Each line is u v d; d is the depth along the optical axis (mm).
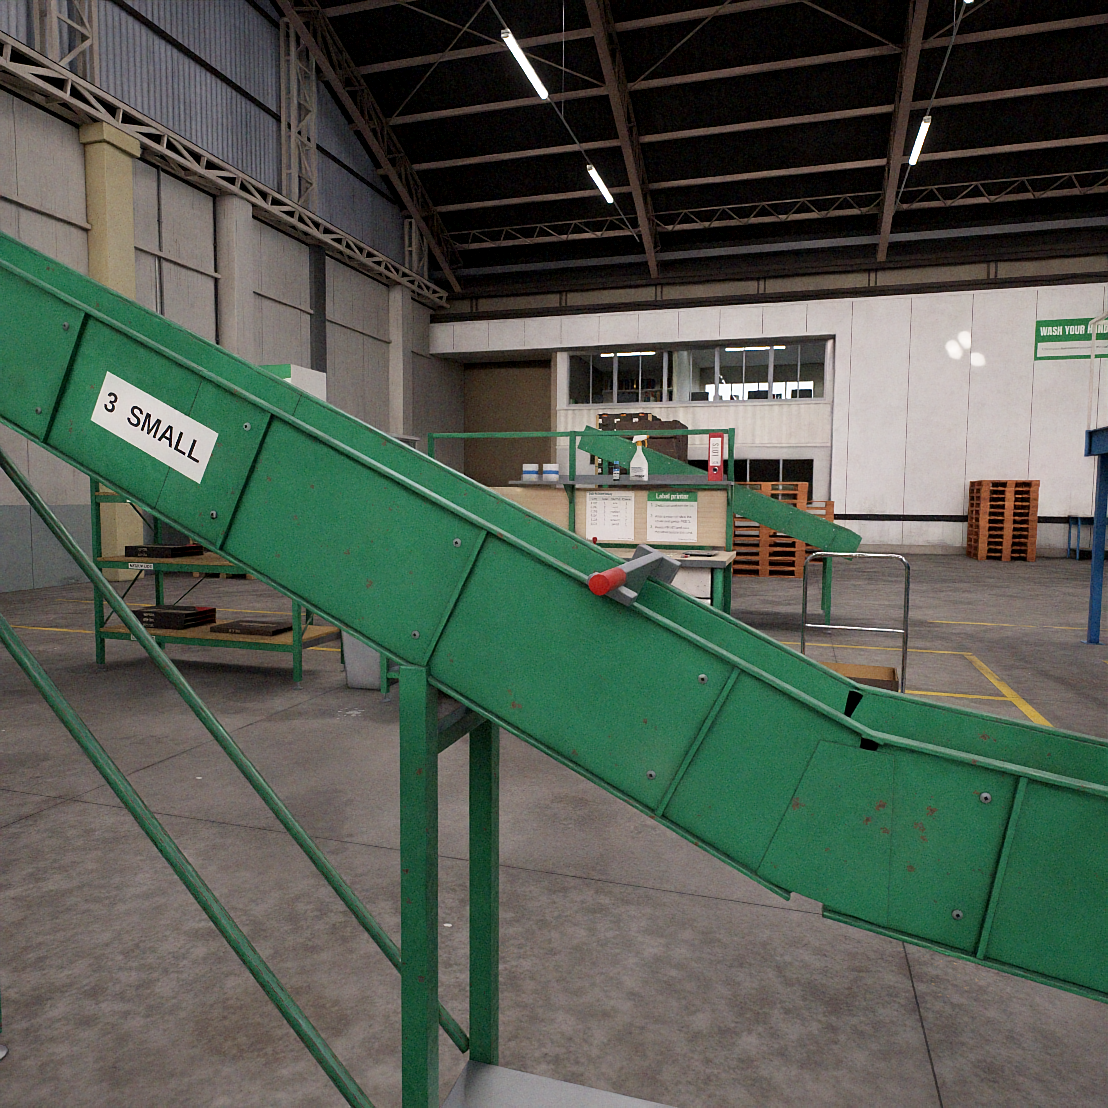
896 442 17337
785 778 946
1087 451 6720
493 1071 1321
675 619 1209
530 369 21940
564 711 1021
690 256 18315
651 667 984
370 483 1080
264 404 1112
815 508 14690
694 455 19217
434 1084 1124
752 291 18303
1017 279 16490
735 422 18871
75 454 1226
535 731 1035
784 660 1166
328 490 1100
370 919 1408
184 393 1159
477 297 20103
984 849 887
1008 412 16668
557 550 1256
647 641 983
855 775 920
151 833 1225
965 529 17056
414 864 1082
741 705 955
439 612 1063
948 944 905
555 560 1011
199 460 1159
